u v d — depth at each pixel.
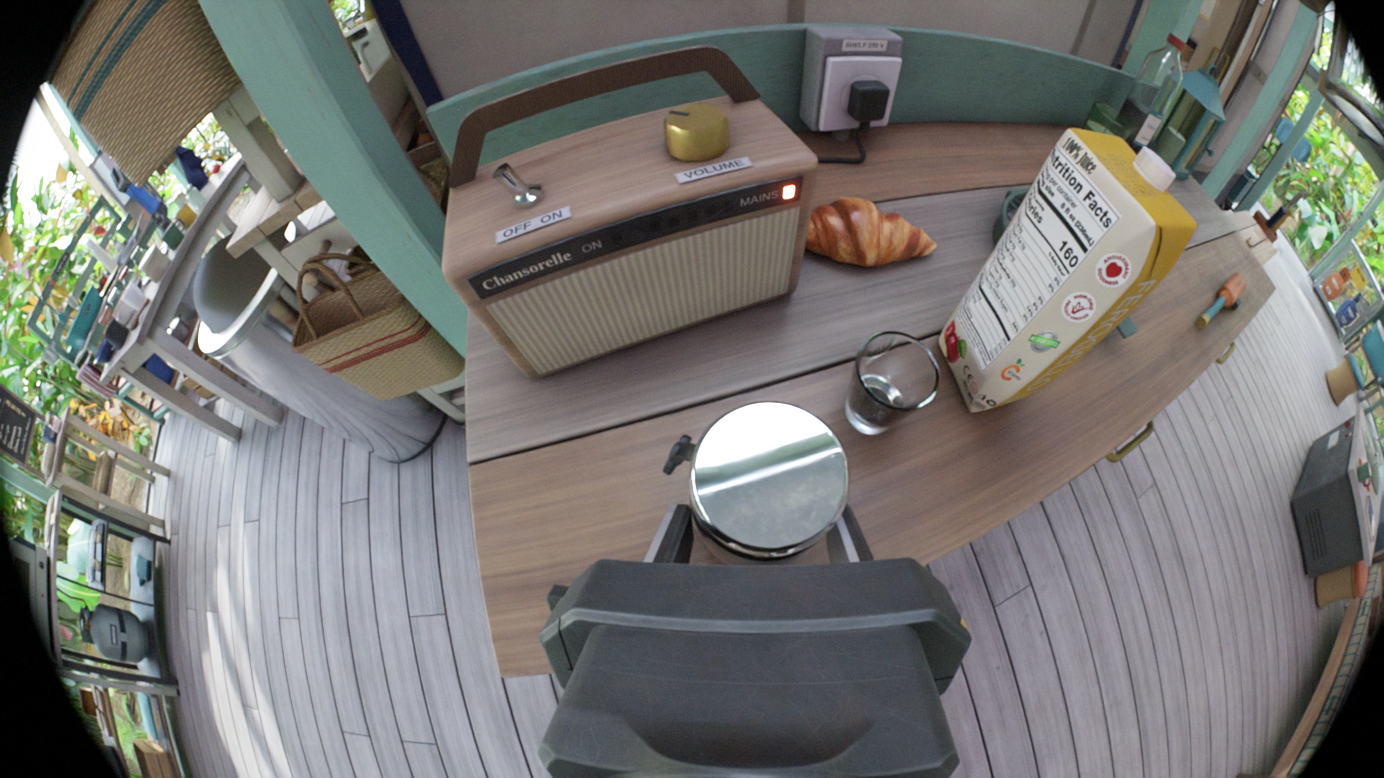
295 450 1.182
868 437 0.266
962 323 0.250
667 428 0.277
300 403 0.748
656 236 0.216
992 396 0.239
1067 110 0.451
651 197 0.199
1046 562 0.904
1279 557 0.601
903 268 0.333
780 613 0.091
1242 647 0.502
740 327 0.312
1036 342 0.187
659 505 0.253
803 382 0.288
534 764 0.729
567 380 0.298
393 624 0.903
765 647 0.083
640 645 0.085
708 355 0.302
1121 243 0.118
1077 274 0.146
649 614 0.093
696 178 0.201
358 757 0.651
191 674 0.597
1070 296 0.154
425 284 0.519
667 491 0.257
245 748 0.513
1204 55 0.666
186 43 0.120
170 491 1.050
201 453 1.170
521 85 0.306
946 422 0.267
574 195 0.202
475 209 0.205
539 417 0.285
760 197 0.217
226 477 1.114
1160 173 0.106
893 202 0.374
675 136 0.198
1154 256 0.112
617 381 0.296
